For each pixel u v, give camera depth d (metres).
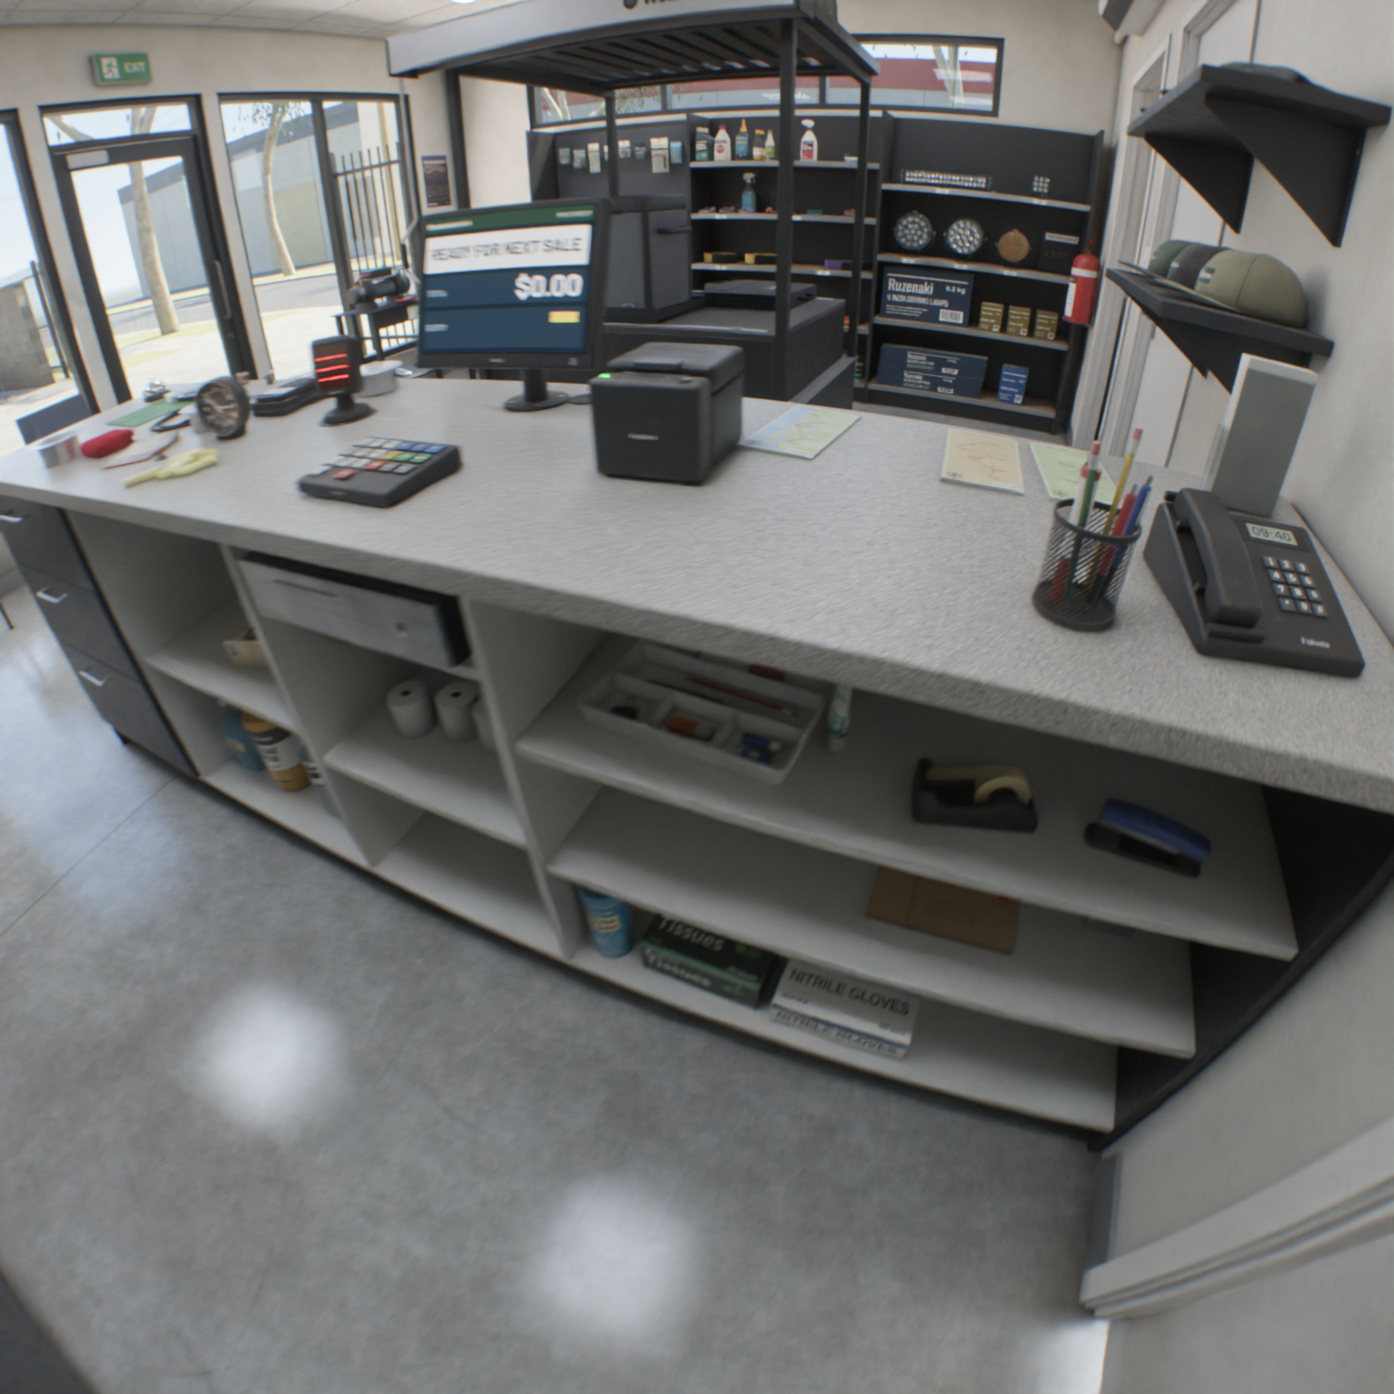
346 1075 1.118
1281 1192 0.499
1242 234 1.191
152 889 1.413
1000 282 3.992
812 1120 1.090
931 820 0.789
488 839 1.457
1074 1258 0.858
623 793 1.192
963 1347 0.771
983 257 3.943
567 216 0.944
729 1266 0.893
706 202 4.294
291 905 1.419
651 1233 0.935
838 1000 1.088
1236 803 0.797
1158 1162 0.792
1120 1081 0.981
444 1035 1.204
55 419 2.695
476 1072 1.149
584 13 1.603
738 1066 1.176
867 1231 0.931
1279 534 0.636
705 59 2.308
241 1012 1.194
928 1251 0.897
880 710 0.963
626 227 2.264
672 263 2.482
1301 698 0.519
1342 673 0.540
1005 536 0.755
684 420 0.806
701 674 1.018
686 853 1.089
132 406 1.562
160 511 0.890
